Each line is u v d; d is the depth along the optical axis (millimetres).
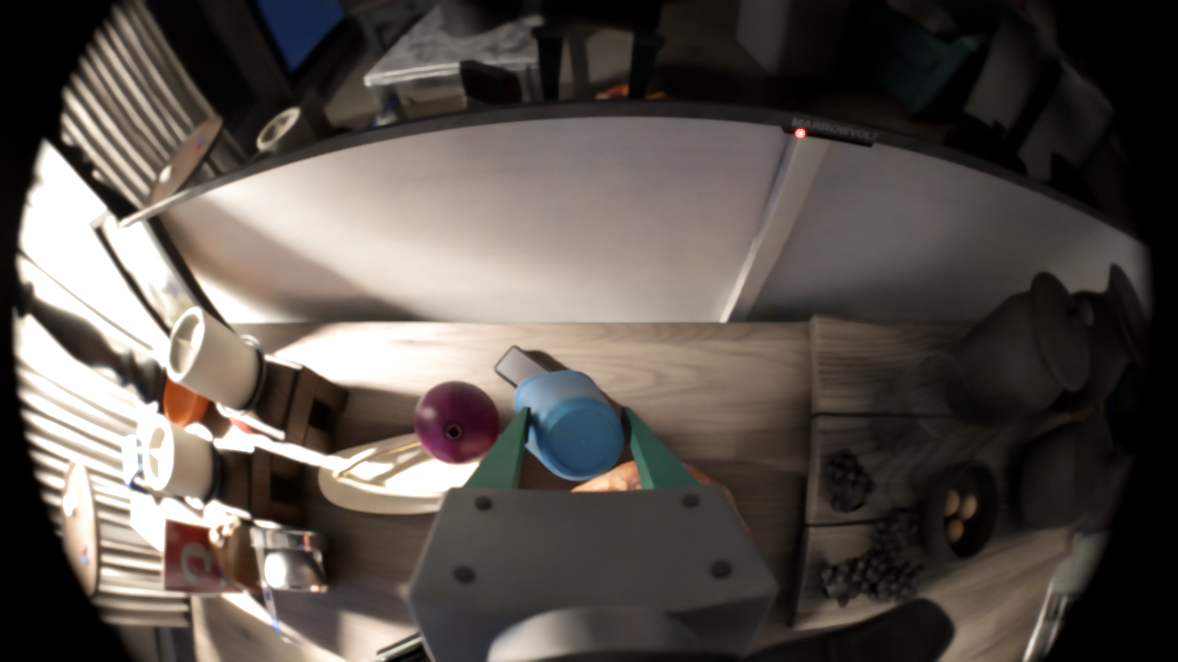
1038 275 218
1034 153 145
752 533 372
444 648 90
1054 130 120
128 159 165
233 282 477
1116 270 175
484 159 309
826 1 120
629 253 419
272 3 113
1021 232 296
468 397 355
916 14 108
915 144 180
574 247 413
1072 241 273
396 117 195
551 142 294
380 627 342
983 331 290
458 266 447
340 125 194
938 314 497
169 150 174
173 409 427
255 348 335
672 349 463
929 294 448
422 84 177
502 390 457
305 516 399
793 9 129
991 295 430
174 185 207
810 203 332
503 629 88
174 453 229
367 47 152
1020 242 312
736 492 393
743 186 324
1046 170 151
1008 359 241
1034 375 211
